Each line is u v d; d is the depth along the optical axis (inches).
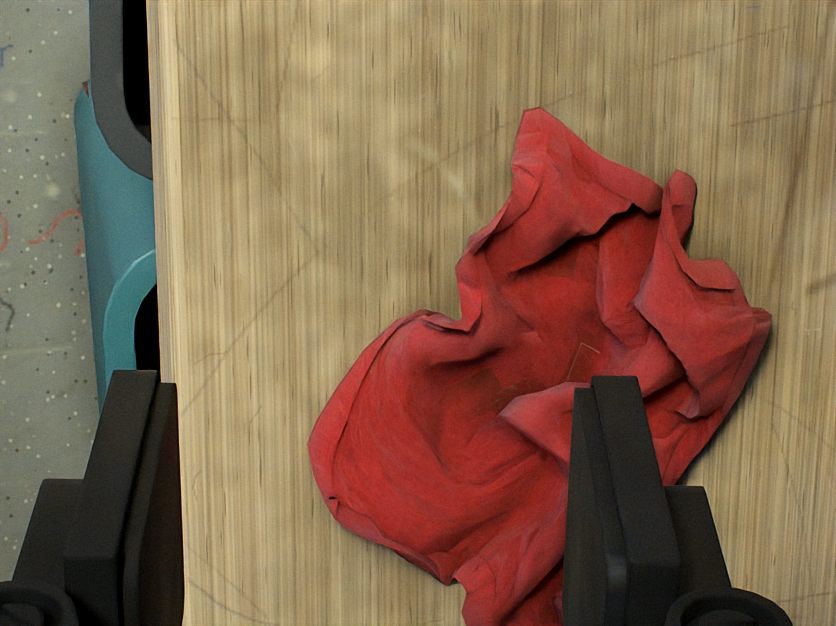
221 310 18.66
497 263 19.10
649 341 19.53
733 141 19.54
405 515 19.47
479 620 20.26
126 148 32.37
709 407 19.76
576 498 8.49
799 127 19.69
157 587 7.95
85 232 51.24
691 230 19.72
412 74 18.45
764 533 21.04
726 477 20.70
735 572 21.09
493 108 18.77
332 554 19.75
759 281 20.10
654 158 19.37
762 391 20.50
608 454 7.97
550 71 18.81
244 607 19.67
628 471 7.83
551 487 20.01
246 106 18.12
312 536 19.63
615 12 18.80
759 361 20.38
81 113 49.40
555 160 18.84
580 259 19.46
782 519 21.04
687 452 20.10
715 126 19.44
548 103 18.90
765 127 19.59
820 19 19.39
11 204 52.05
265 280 18.68
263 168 18.35
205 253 18.45
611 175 18.92
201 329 18.66
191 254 18.41
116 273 35.80
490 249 19.01
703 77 19.25
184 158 18.12
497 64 18.64
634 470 7.84
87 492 7.60
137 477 7.81
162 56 17.82
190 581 19.43
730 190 19.70
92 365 53.98
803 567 21.30
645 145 19.30
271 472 19.30
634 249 19.42
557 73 18.83
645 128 19.25
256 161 18.31
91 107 48.36
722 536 20.91
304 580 19.75
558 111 18.95
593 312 19.66
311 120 18.33
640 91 19.12
